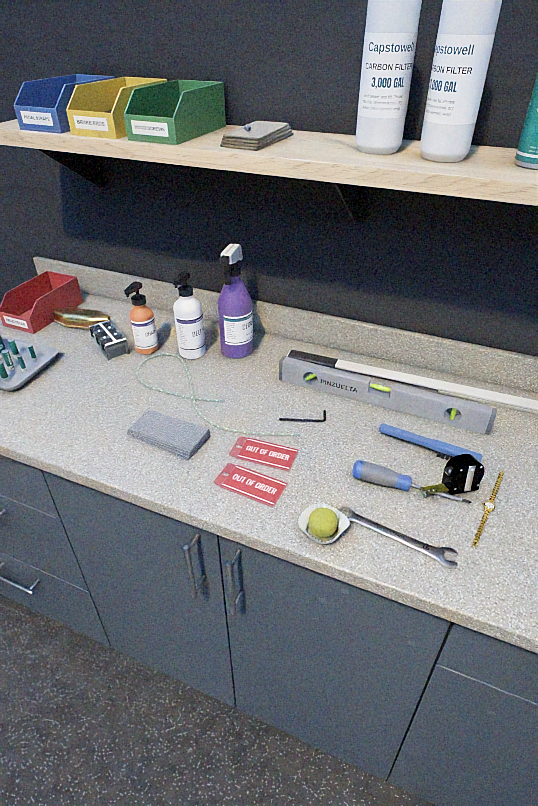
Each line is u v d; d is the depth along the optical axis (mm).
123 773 1314
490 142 893
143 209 1263
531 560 774
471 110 757
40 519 1159
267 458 944
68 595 1365
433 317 1118
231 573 870
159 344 1265
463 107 751
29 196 1387
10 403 1080
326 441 984
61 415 1048
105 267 1423
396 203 1014
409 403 1033
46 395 1102
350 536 809
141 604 1203
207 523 840
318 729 1201
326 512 804
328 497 873
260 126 935
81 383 1136
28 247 1500
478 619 703
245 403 1078
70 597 1368
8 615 1654
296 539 805
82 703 1446
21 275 1582
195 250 1270
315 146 897
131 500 897
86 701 1450
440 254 1036
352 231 1082
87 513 1049
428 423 1026
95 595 1287
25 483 1085
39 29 1107
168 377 1154
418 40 852
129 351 1240
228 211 1172
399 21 732
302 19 901
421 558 777
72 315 1307
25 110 990
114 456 953
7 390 1109
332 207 1070
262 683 1180
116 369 1179
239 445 975
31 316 1284
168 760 1336
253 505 860
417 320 1137
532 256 969
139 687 1479
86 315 1304
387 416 1043
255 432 999
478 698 857
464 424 1007
